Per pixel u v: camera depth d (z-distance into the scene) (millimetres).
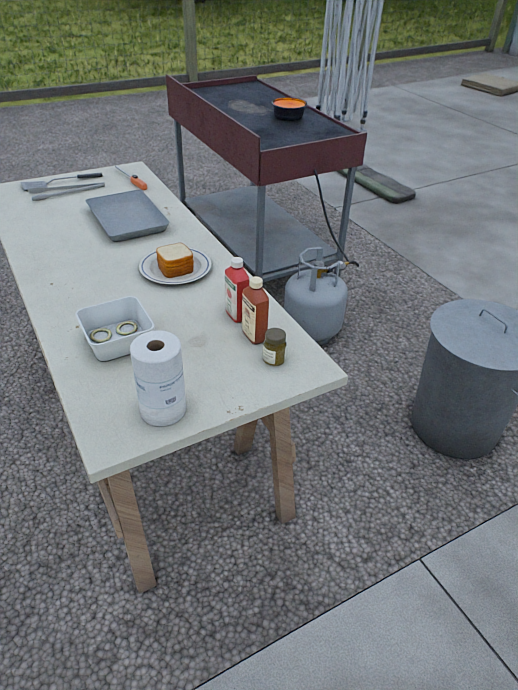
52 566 1861
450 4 10980
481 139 5197
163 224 2126
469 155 4878
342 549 1932
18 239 2035
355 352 2761
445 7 10831
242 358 1552
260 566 1876
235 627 1722
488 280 3308
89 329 1619
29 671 1619
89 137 4991
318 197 4153
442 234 3743
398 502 2087
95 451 1285
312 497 2093
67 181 2441
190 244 2043
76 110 5558
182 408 1355
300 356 1566
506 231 3794
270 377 1495
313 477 2164
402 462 2234
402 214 3963
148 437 1321
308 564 1886
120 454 1280
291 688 1598
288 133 2674
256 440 2302
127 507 1628
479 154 4900
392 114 5727
